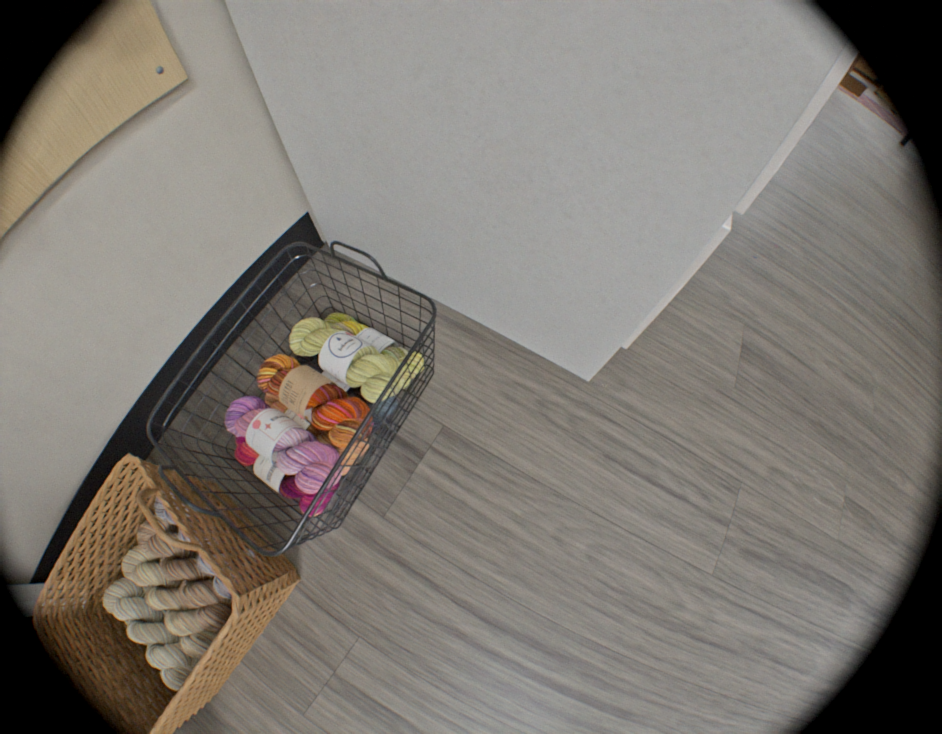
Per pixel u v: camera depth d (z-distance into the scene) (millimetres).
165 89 275
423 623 420
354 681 378
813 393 550
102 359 380
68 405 345
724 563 431
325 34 265
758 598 397
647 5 138
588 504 490
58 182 230
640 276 333
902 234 841
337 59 290
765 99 141
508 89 243
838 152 1106
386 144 374
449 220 437
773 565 417
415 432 545
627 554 453
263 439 427
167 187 365
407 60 260
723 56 137
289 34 280
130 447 476
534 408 559
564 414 553
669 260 294
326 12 241
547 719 349
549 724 345
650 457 517
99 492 306
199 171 396
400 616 425
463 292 573
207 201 435
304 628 411
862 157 1144
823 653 327
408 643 407
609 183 269
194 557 376
